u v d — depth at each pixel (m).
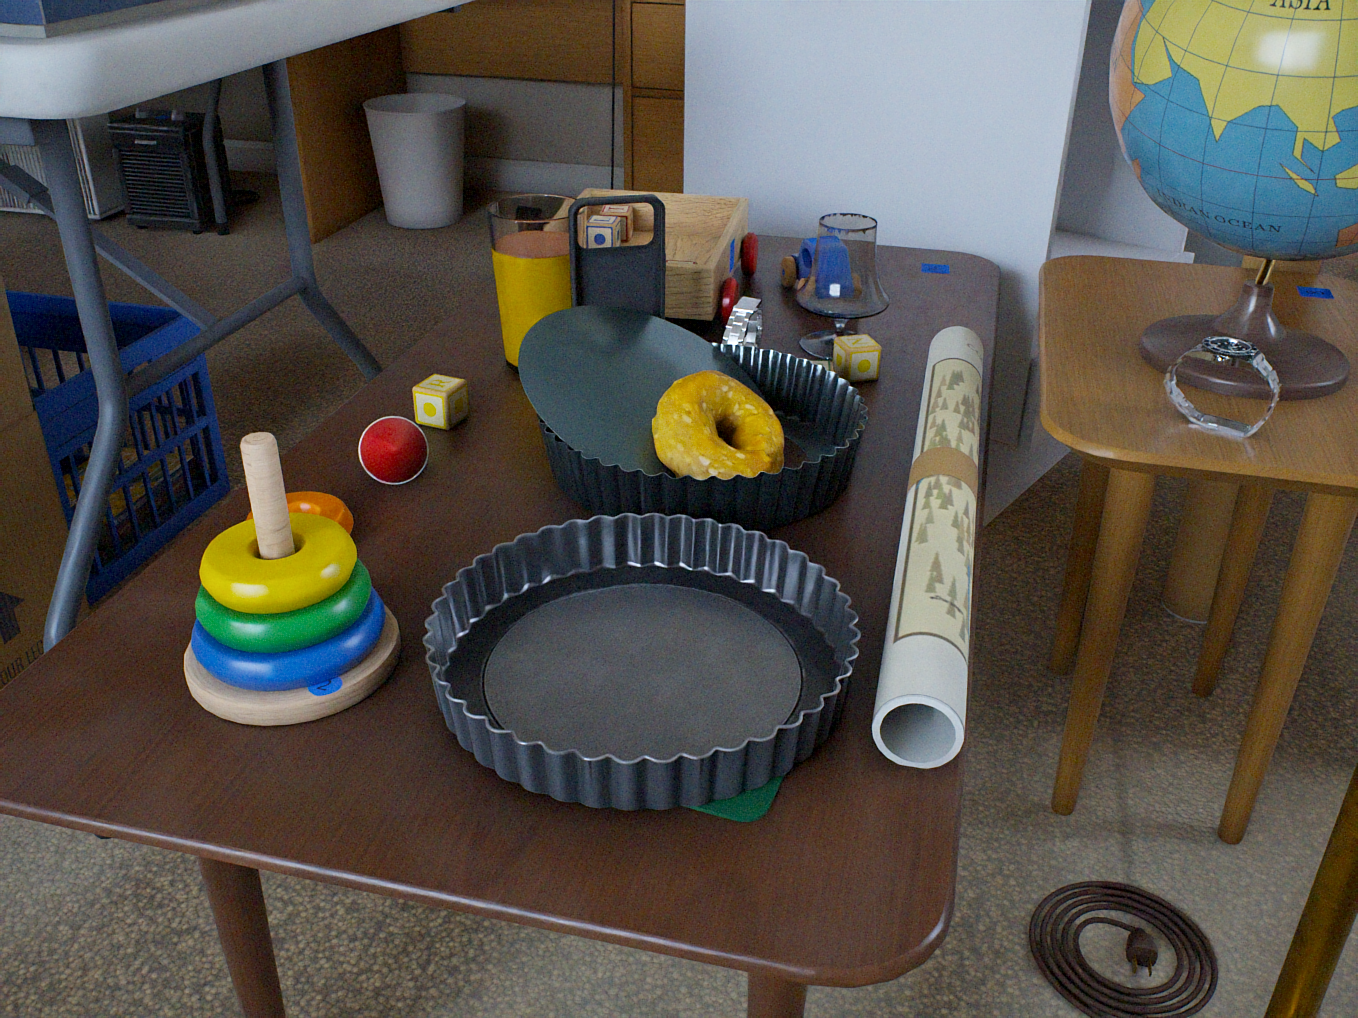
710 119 1.715
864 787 0.646
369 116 2.861
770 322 1.250
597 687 0.711
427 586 0.811
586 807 0.631
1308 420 0.961
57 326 1.726
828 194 1.644
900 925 0.565
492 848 0.604
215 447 1.747
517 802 0.633
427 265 2.728
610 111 3.126
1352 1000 1.035
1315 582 1.038
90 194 3.203
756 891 0.582
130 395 1.131
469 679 0.716
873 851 0.606
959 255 1.454
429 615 0.781
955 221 1.546
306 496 0.871
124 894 1.122
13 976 1.041
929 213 1.564
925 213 1.567
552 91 3.138
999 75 1.440
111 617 0.775
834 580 0.746
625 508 0.871
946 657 0.673
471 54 3.096
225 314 2.444
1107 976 1.055
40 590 1.352
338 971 1.051
